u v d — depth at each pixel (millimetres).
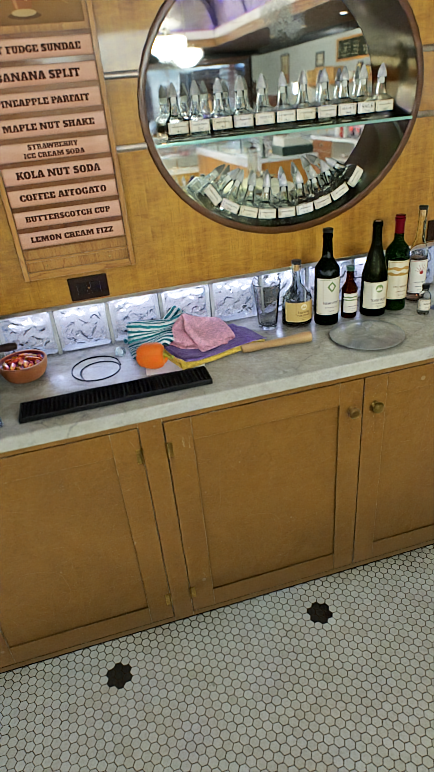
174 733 1518
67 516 1424
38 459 1308
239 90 1435
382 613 1800
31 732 1556
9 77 1242
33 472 1322
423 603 1821
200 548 1608
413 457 1690
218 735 1503
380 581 1916
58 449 1311
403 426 1612
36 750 1511
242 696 1594
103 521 1466
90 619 1634
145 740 1509
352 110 1522
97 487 1407
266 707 1560
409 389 1537
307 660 1676
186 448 1417
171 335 1562
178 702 1595
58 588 1537
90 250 1483
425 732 1463
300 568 1783
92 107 1313
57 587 1534
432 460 1721
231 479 1523
